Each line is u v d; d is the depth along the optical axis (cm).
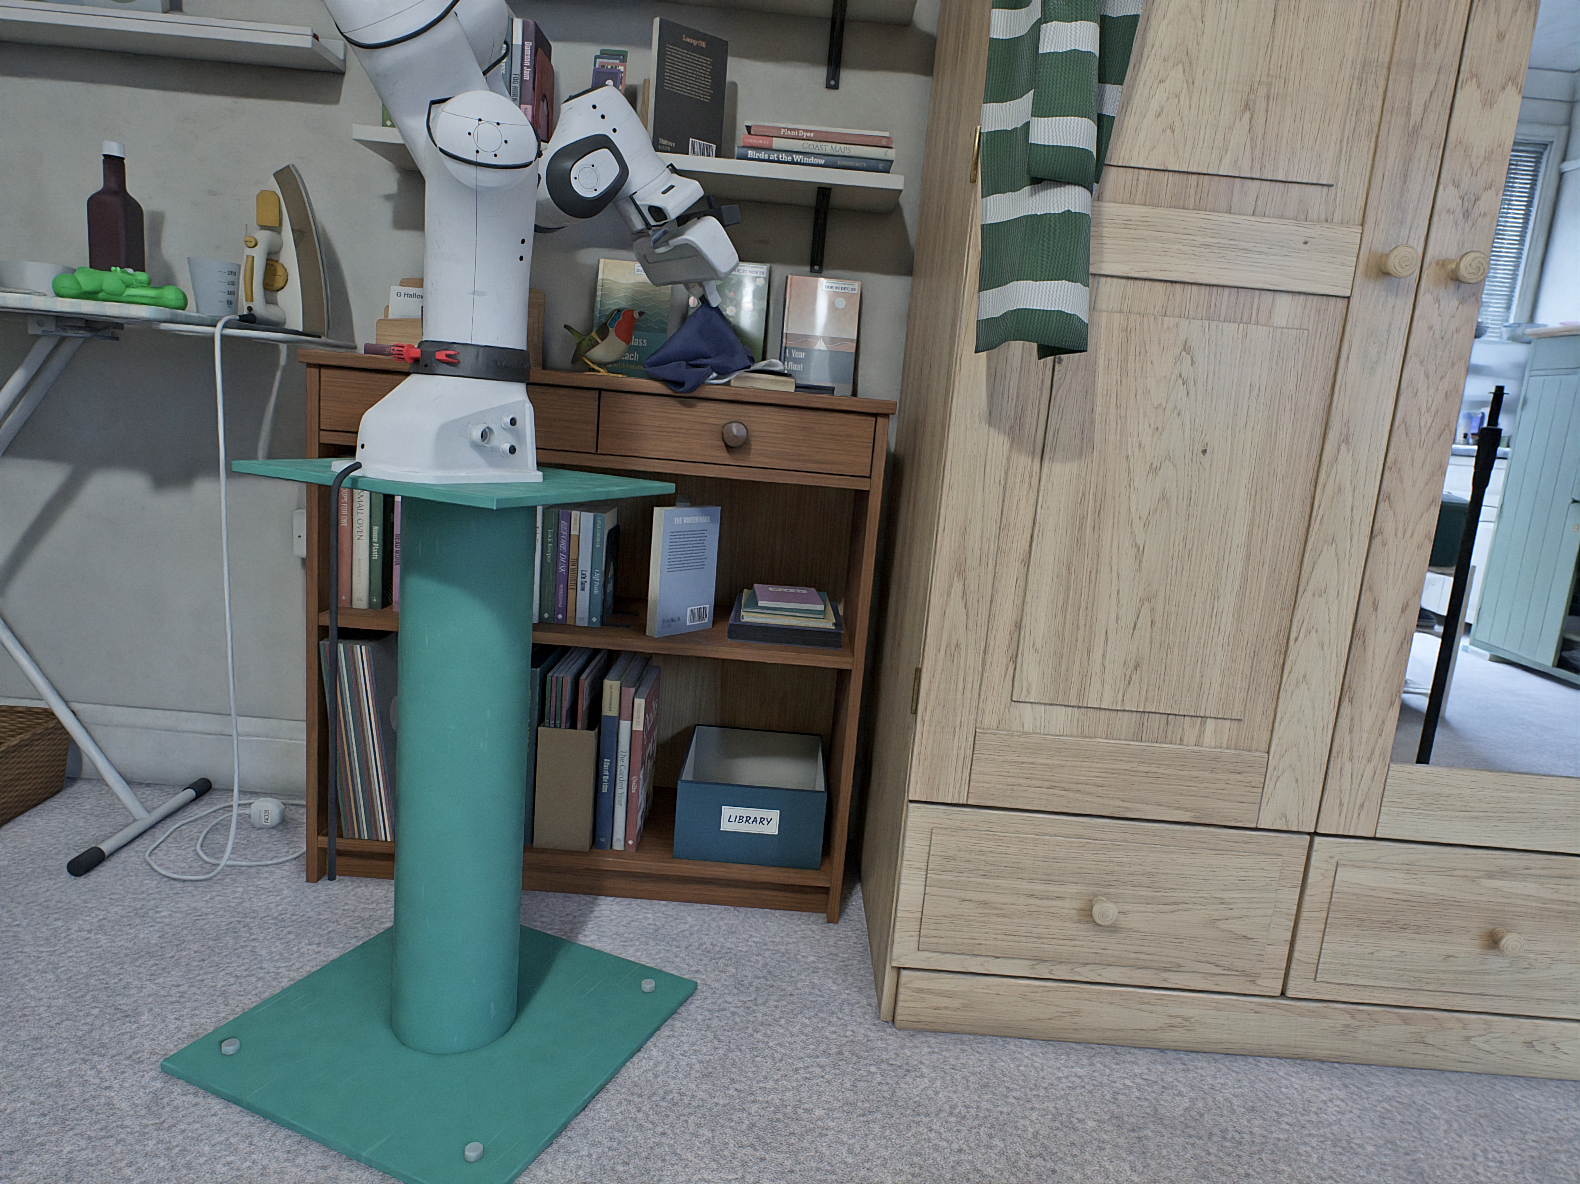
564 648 174.2
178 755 189.2
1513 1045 135.0
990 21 107.9
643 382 144.2
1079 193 102.2
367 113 171.1
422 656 111.4
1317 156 114.8
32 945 136.1
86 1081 111.9
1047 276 103.2
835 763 170.8
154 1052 117.5
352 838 158.0
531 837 161.2
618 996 134.0
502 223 103.6
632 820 160.8
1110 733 127.3
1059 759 127.3
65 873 155.3
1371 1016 134.1
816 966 147.8
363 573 156.0
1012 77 107.3
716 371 146.6
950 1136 115.2
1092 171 103.0
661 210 132.5
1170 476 121.2
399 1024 120.8
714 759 187.3
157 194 173.2
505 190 100.3
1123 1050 134.2
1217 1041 134.7
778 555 182.2
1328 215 116.4
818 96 170.9
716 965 145.8
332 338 177.6
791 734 186.5
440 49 102.2
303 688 188.9
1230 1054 135.3
